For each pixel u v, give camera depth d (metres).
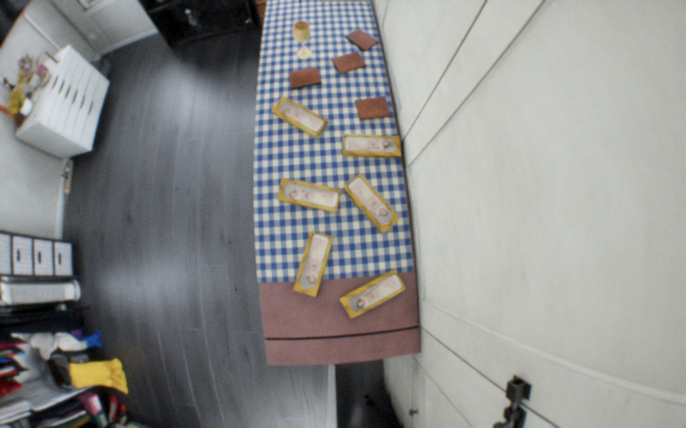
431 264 0.655
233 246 1.490
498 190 0.355
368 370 1.369
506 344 0.307
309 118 0.820
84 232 1.447
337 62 0.880
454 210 0.513
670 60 0.061
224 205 1.536
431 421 0.565
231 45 1.783
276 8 0.949
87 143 1.419
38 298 0.905
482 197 0.403
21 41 0.665
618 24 0.102
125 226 1.479
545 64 0.217
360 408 1.311
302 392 1.325
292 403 1.305
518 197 0.307
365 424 1.285
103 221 1.475
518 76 0.270
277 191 0.790
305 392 1.326
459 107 0.440
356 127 0.839
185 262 1.456
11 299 0.658
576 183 0.202
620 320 0.129
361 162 0.816
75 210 1.475
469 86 0.388
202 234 1.496
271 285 0.736
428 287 0.678
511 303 0.317
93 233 1.451
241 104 1.674
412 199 0.771
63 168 1.477
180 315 1.386
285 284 0.738
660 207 0.099
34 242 1.051
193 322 1.383
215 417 1.245
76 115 1.259
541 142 0.252
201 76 1.719
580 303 0.188
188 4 1.588
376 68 0.890
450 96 0.463
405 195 0.801
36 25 0.761
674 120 0.075
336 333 0.714
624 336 0.118
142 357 1.298
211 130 1.631
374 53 0.905
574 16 0.150
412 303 0.737
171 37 1.720
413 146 0.721
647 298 0.103
